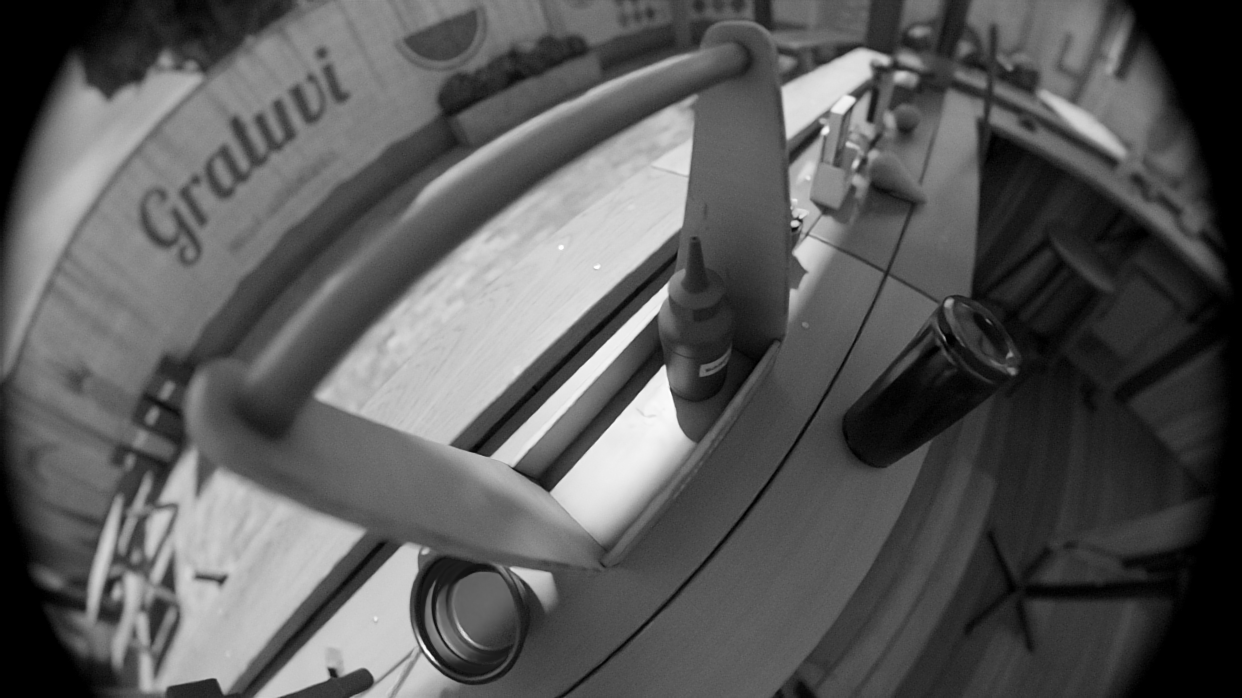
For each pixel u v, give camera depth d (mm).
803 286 374
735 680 187
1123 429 541
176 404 2154
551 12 3579
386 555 302
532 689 209
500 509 163
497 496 178
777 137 144
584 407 306
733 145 167
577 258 412
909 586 738
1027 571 559
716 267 265
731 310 237
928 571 737
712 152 181
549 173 87
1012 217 839
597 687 204
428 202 71
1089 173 346
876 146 513
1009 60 1615
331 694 112
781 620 206
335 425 91
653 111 100
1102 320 558
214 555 1344
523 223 2328
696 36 5226
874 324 324
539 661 224
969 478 838
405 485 103
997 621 526
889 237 384
